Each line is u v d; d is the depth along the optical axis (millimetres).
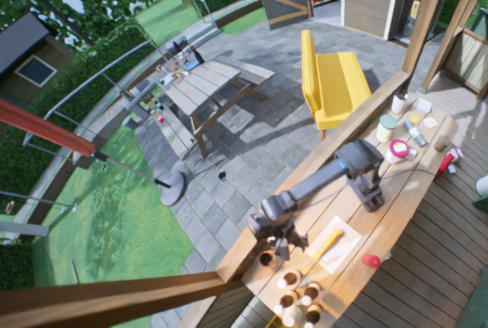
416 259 1621
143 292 281
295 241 536
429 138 1008
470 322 1200
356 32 2874
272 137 2005
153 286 325
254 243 717
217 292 633
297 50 2614
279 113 2116
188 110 1261
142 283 298
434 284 1545
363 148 439
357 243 831
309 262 803
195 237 1651
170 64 1639
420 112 1071
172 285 395
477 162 1948
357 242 832
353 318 1464
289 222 441
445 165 1655
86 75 1794
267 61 2525
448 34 1301
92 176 1919
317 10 3391
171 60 1684
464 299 1484
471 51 1749
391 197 895
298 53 2576
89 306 143
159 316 1338
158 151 2007
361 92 1687
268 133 2021
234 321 1281
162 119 1594
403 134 1009
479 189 1777
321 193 899
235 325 1403
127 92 1684
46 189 1527
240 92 1754
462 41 1714
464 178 1876
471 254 1621
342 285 775
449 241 1666
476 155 1979
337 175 409
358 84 1727
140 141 2099
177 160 1949
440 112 1082
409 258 1625
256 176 1858
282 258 430
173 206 1748
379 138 972
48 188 1562
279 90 2255
